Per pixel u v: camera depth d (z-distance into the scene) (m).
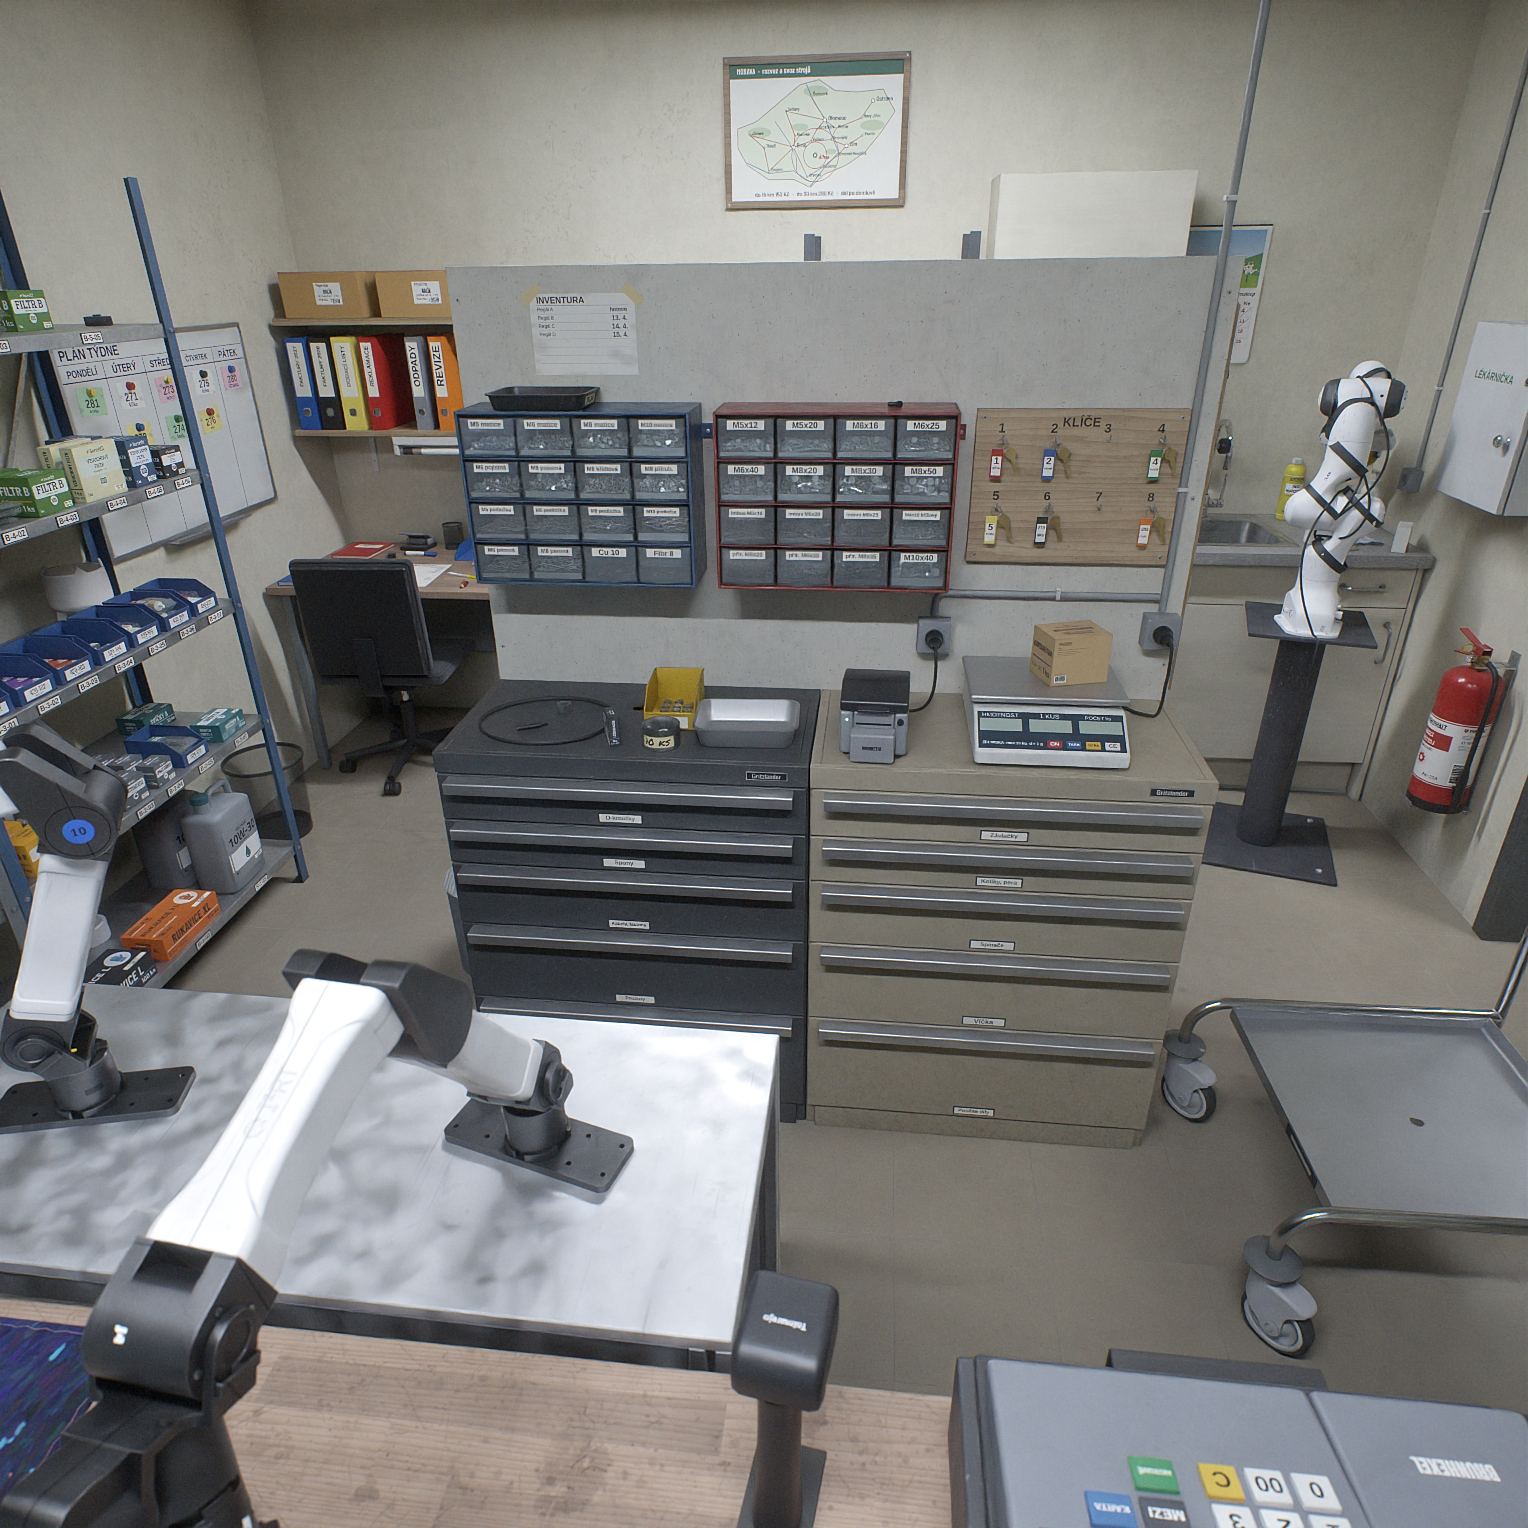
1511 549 2.884
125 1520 0.514
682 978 2.190
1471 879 3.011
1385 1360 1.827
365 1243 0.976
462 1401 0.860
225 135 3.392
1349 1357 1.832
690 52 3.390
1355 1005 2.209
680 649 2.283
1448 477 2.946
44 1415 0.852
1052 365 1.939
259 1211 0.594
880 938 2.085
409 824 3.629
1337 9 3.149
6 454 2.590
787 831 1.998
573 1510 0.783
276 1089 0.644
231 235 3.443
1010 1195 2.159
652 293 1.963
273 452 3.731
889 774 1.919
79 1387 0.873
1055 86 3.318
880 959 2.067
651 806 2.008
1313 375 3.605
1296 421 3.677
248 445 3.560
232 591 2.868
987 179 3.454
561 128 3.531
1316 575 3.001
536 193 3.629
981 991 2.115
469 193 3.654
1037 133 3.380
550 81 3.472
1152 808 1.875
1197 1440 0.687
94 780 1.016
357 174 3.668
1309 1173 1.843
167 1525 0.550
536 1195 1.024
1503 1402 1.757
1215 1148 2.265
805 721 2.125
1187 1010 2.682
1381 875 3.253
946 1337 1.876
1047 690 1.971
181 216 3.196
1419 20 3.139
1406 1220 1.722
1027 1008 2.121
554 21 3.395
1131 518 2.029
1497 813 2.900
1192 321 1.879
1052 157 3.405
